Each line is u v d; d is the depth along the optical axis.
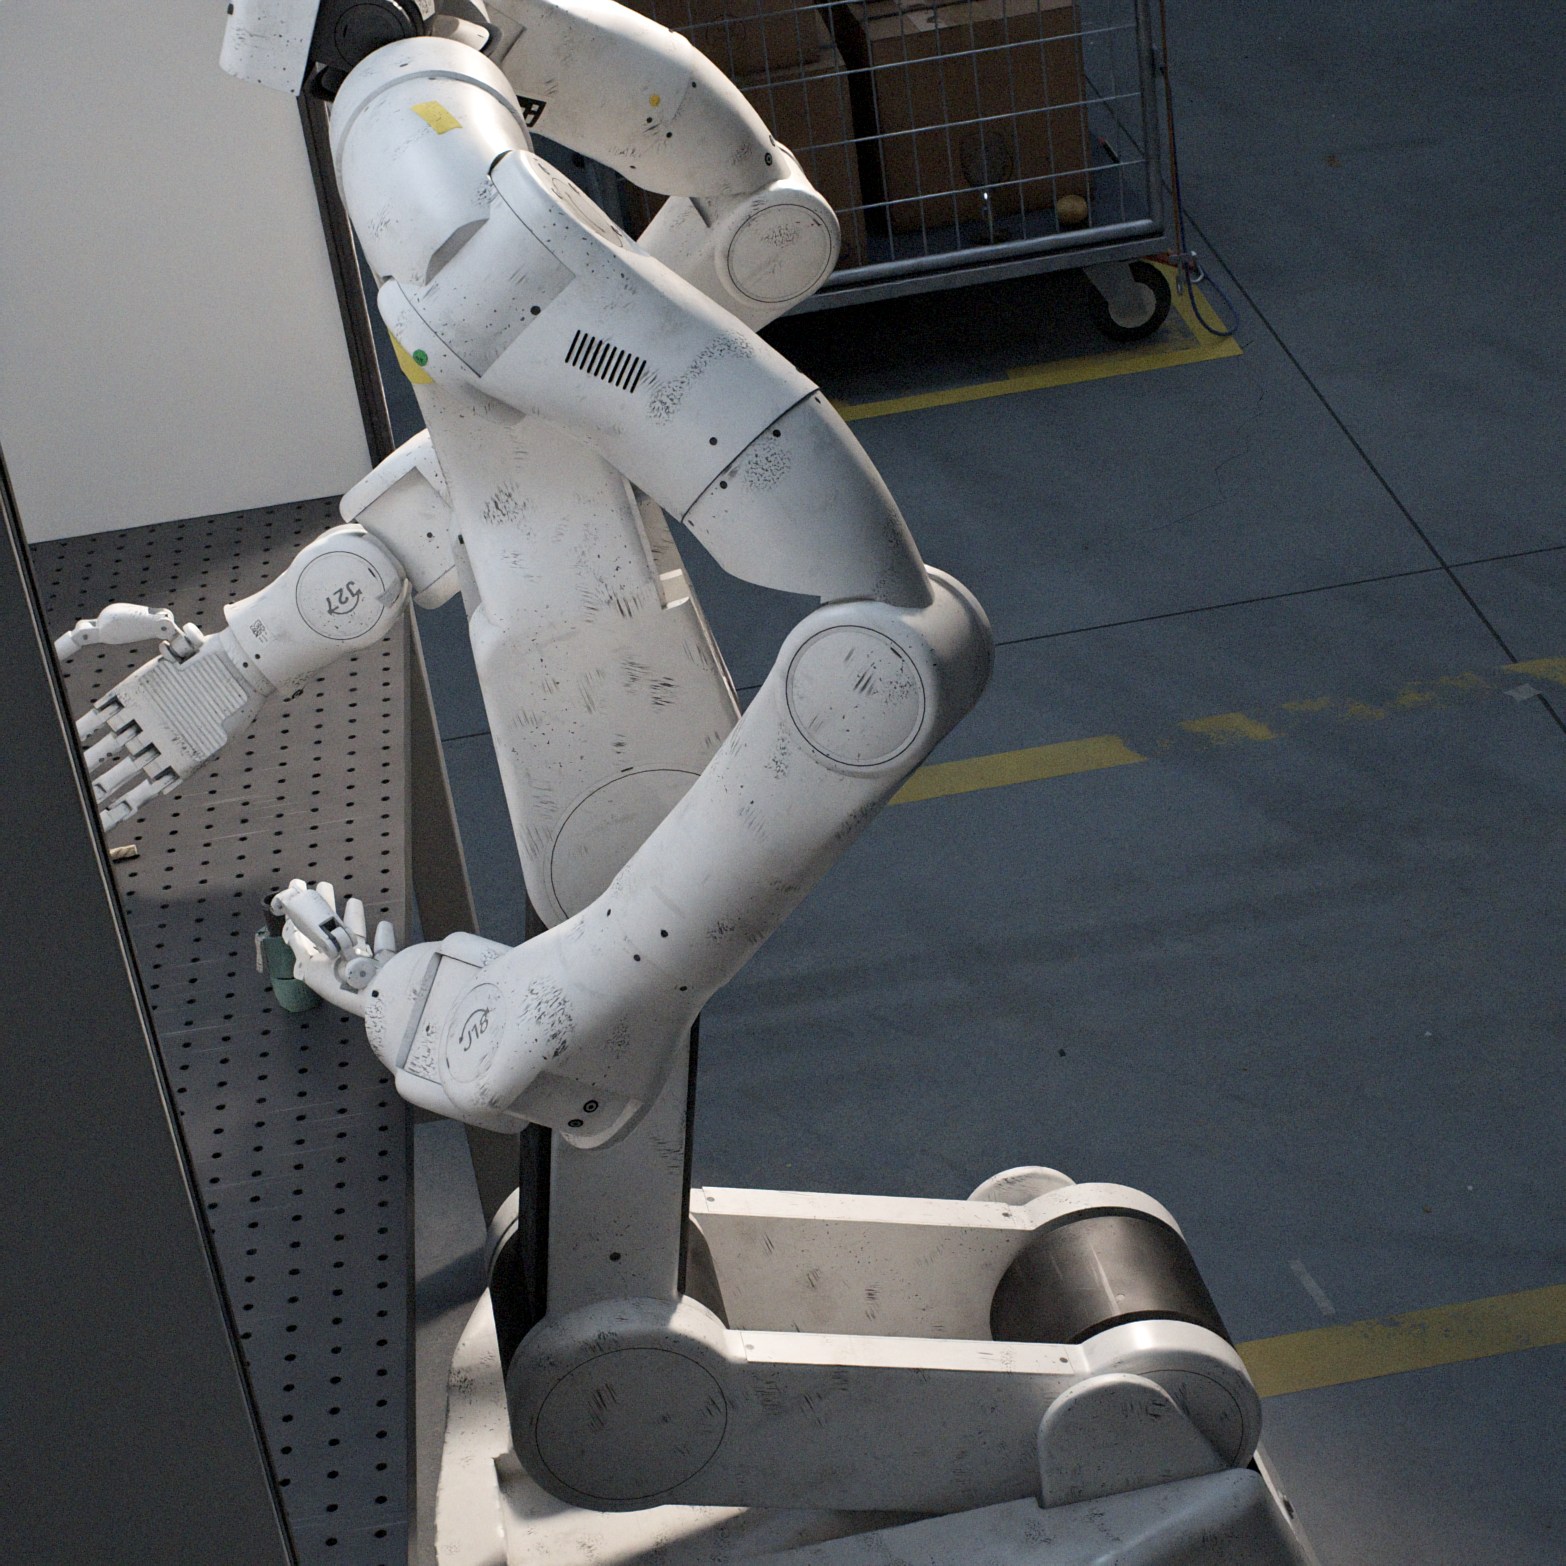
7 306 2.634
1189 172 5.436
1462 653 3.887
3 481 1.030
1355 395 4.571
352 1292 1.793
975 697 1.605
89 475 2.713
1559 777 3.613
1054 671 3.978
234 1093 1.979
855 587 1.538
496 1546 2.284
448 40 1.689
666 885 1.625
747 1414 2.118
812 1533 2.286
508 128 1.610
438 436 1.808
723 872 1.608
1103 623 4.071
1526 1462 2.685
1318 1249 2.957
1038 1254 2.274
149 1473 1.209
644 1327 2.074
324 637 2.154
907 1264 2.292
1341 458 4.399
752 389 1.533
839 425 1.555
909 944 3.487
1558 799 3.574
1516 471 4.296
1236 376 4.681
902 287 4.683
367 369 2.671
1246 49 5.959
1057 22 4.710
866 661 1.537
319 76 1.769
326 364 2.686
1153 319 4.817
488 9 1.935
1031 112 4.588
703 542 1.567
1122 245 4.696
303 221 2.624
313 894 1.867
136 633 2.175
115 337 2.656
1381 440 4.432
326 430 2.714
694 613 1.838
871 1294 2.299
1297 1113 3.139
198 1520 1.223
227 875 2.210
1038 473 4.481
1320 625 3.993
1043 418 4.640
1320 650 3.938
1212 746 3.770
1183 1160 3.097
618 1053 1.676
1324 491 4.317
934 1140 3.176
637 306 1.532
